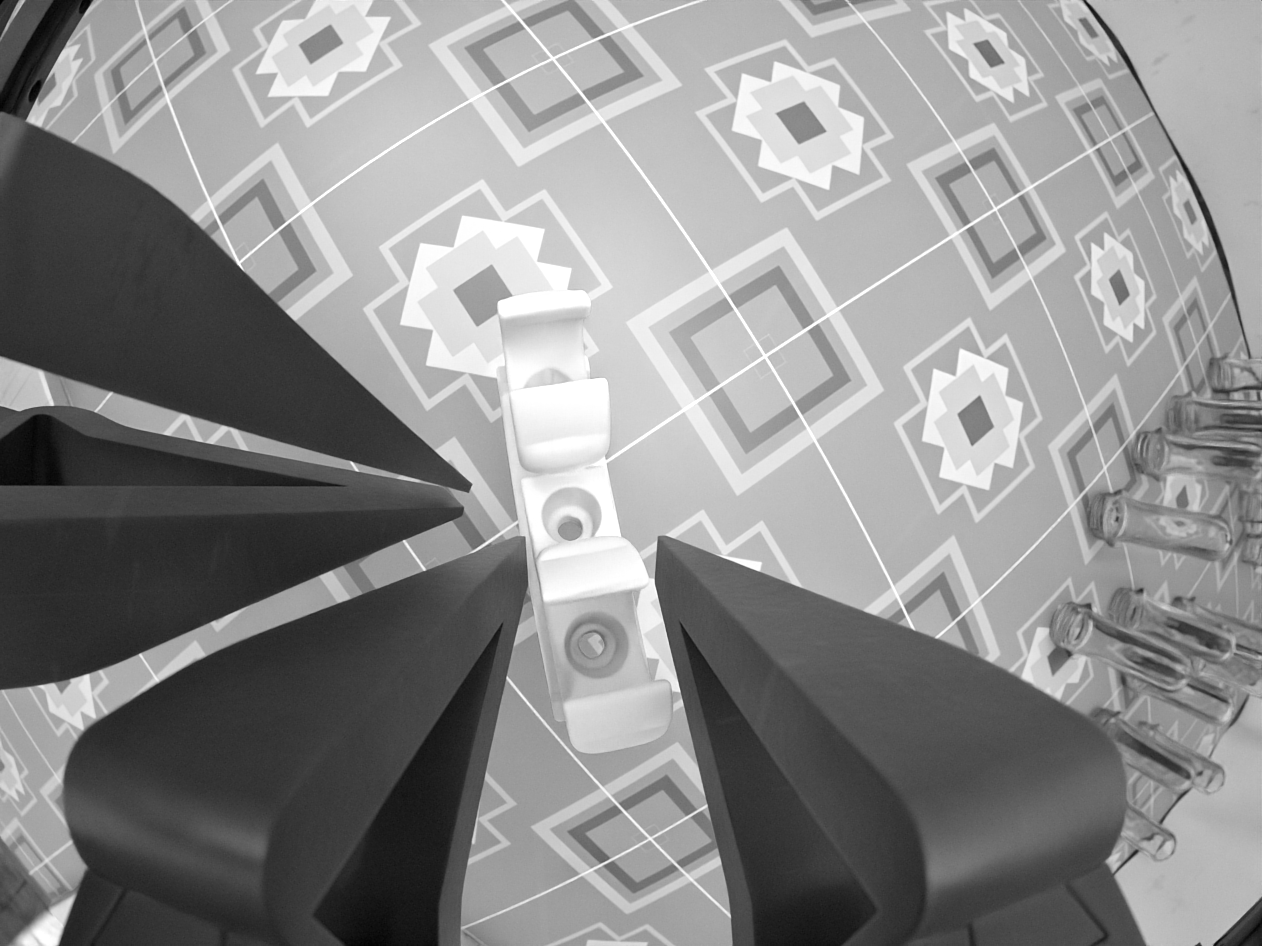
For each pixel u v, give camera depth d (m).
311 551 0.064
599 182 0.209
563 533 0.222
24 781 0.192
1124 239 0.246
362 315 0.203
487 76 0.198
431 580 0.070
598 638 0.228
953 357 0.236
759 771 0.066
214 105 0.180
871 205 0.224
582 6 0.198
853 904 0.053
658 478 0.224
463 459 0.214
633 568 0.083
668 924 0.250
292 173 0.191
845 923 0.052
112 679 0.200
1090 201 0.240
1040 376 0.244
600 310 0.215
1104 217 0.242
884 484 0.237
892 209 0.225
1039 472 0.249
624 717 0.078
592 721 0.077
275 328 0.051
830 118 0.217
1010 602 0.254
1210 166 0.231
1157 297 0.254
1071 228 0.239
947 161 0.226
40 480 0.057
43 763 0.194
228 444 0.200
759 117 0.214
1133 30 0.216
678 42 0.205
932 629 0.248
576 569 0.083
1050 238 0.238
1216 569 0.289
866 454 0.234
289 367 0.054
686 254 0.216
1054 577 0.257
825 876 0.055
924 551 0.243
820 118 0.217
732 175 0.215
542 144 0.204
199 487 0.057
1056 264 0.240
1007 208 0.233
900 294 0.229
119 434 0.062
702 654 0.073
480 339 0.210
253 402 0.052
